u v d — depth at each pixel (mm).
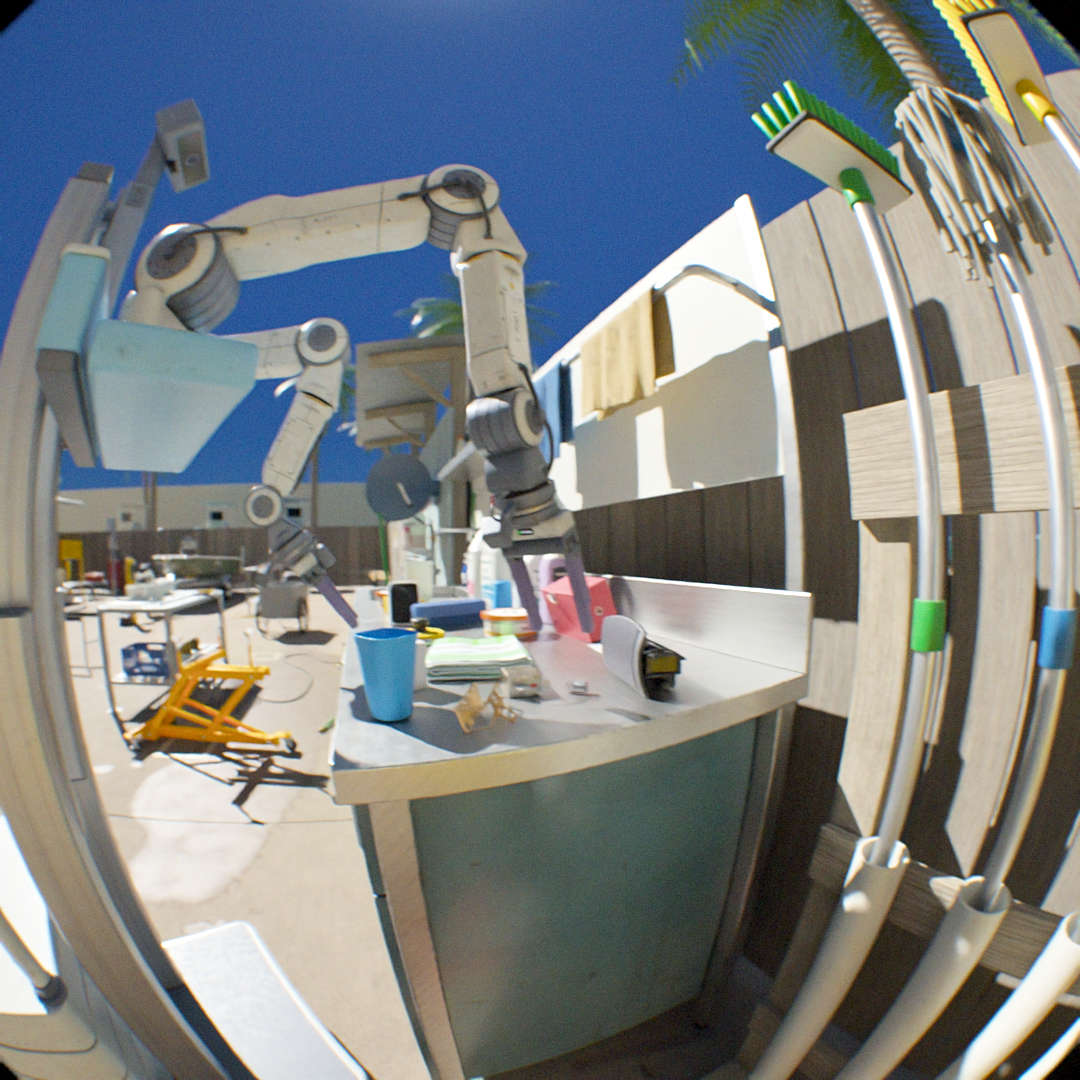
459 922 427
